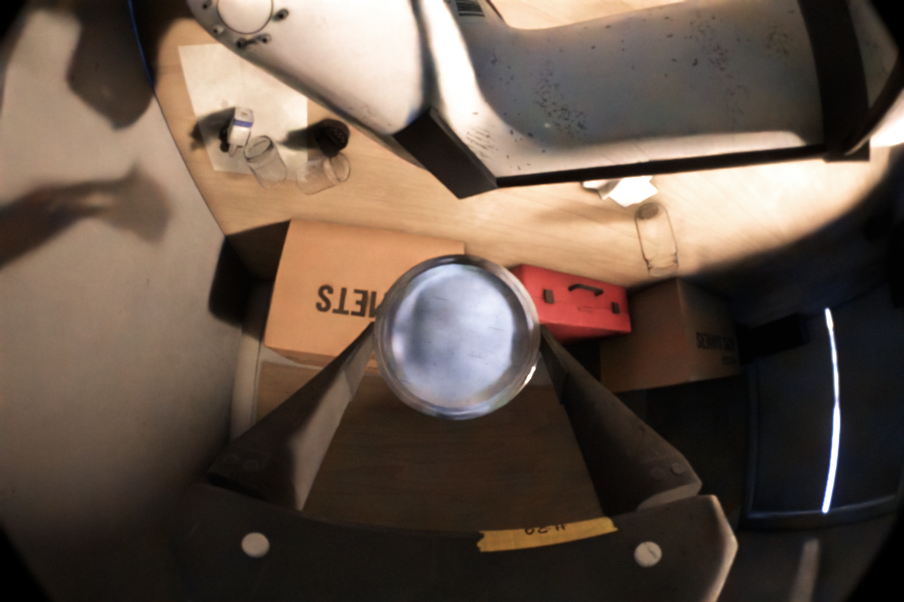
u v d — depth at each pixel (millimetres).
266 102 373
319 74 83
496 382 155
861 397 720
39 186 117
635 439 77
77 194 194
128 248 339
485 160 118
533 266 877
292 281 640
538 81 95
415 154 118
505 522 1037
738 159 61
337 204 637
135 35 182
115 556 156
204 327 685
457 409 151
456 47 84
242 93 348
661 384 878
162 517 356
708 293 993
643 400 1439
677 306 878
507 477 1108
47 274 155
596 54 83
